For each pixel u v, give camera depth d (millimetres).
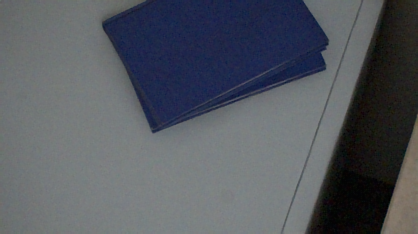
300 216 1118
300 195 1127
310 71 1171
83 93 1175
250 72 1146
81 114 1165
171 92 1138
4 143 1153
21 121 1163
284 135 1153
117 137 1154
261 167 1139
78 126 1160
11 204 1126
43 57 1192
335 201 1877
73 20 1210
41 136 1156
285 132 1154
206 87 1140
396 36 1384
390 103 1543
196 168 1139
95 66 1187
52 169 1141
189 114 1139
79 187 1133
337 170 1480
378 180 1784
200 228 1114
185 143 1151
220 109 1166
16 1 1220
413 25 1349
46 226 1117
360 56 1188
